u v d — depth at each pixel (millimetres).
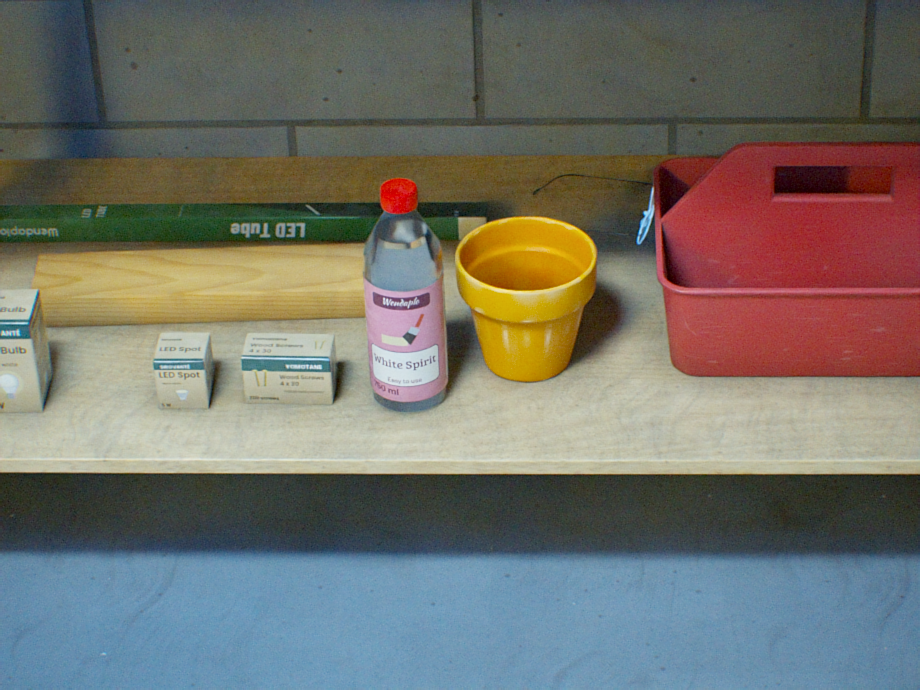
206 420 2472
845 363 2483
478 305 2441
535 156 2871
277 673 2469
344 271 2617
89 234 2744
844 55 2831
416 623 2524
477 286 2428
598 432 2436
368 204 2736
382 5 2820
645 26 2821
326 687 2450
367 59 2862
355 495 2699
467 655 2482
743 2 2797
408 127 2914
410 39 2844
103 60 2878
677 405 2467
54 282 2618
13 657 2499
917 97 2858
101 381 2533
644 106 2883
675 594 2548
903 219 2509
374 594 2563
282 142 2933
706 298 2434
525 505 2675
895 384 2484
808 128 2890
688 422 2444
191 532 2656
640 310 2606
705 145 2910
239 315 2608
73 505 2700
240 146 2939
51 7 2839
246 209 2736
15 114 2926
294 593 2569
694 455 2400
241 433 2453
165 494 2711
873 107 2869
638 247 2706
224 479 2729
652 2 2802
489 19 2825
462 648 2491
